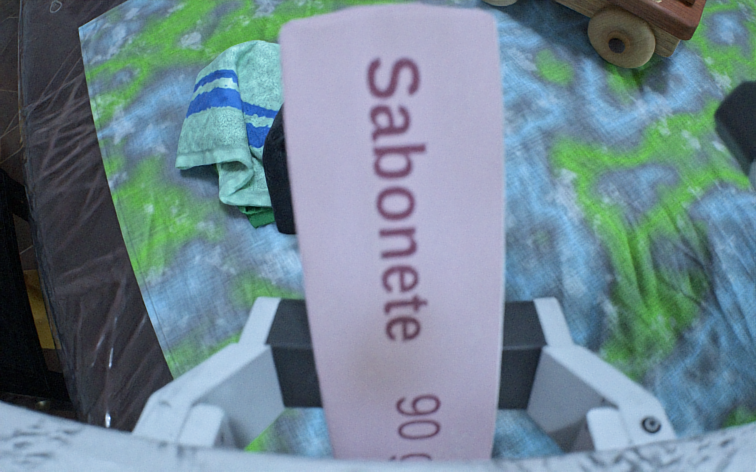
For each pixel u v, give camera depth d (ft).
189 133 1.339
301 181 0.221
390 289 0.237
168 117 1.518
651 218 1.284
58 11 1.871
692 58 1.536
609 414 0.227
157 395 0.247
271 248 1.307
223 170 1.287
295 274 1.274
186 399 0.245
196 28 1.692
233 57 1.310
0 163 4.689
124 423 1.123
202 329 1.223
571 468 0.177
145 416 0.232
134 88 1.588
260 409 0.297
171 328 1.226
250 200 1.283
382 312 0.241
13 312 1.837
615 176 1.345
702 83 1.485
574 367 0.264
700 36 1.586
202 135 1.299
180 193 1.394
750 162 0.185
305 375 0.305
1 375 1.535
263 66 1.343
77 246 1.346
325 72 0.208
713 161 1.351
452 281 0.237
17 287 1.972
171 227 1.350
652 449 0.179
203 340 1.210
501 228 0.230
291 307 0.327
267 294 1.255
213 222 1.349
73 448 0.180
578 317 1.185
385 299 0.239
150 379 1.174
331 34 0.203
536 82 1.496
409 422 0.264
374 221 0.226
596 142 1.395
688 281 1.199
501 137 0.217
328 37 0.204
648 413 0.223
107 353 1.205
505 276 1.242
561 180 1.347
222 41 1.648
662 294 1.191
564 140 1.402
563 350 0.279
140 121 1.521
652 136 1.397
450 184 0.222
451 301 0.240
